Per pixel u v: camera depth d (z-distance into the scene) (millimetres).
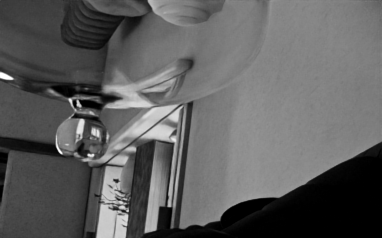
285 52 1063
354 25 869
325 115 907
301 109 979
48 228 2595
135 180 2019
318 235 85
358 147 816
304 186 92
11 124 2617
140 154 2017
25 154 2613
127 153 2169
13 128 2617
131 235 1975
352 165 92
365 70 827
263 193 1061
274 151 1046
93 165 2441
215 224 127
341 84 878
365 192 89
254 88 1164
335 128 876
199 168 1383
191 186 1416
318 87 939
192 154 1443
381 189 89
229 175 1215
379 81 793
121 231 2345
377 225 87
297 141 975
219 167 1271
